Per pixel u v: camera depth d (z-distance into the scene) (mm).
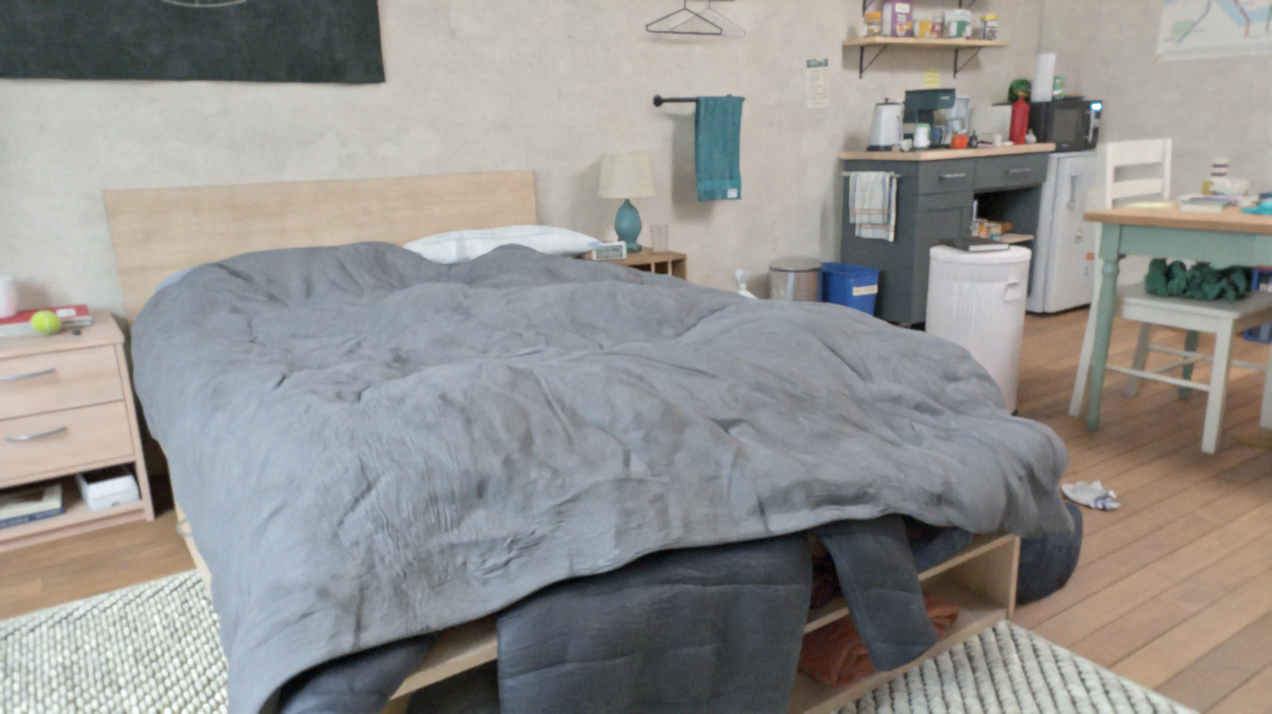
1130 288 3106
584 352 1623
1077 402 3174
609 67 3560
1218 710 1639
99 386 2401
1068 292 4736
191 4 2694
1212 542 2261
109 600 2110
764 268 4254
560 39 3415
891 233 4096
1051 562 1990
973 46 4591
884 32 4286
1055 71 5042
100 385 2402
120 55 2611
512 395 1353
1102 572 2123
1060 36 4989
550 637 1163
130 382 2825
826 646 1673
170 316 2281
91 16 2567
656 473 1340
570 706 1160
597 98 3557
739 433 1467
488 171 3356
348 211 3042
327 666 1058
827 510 1418
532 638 1157
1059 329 4477
